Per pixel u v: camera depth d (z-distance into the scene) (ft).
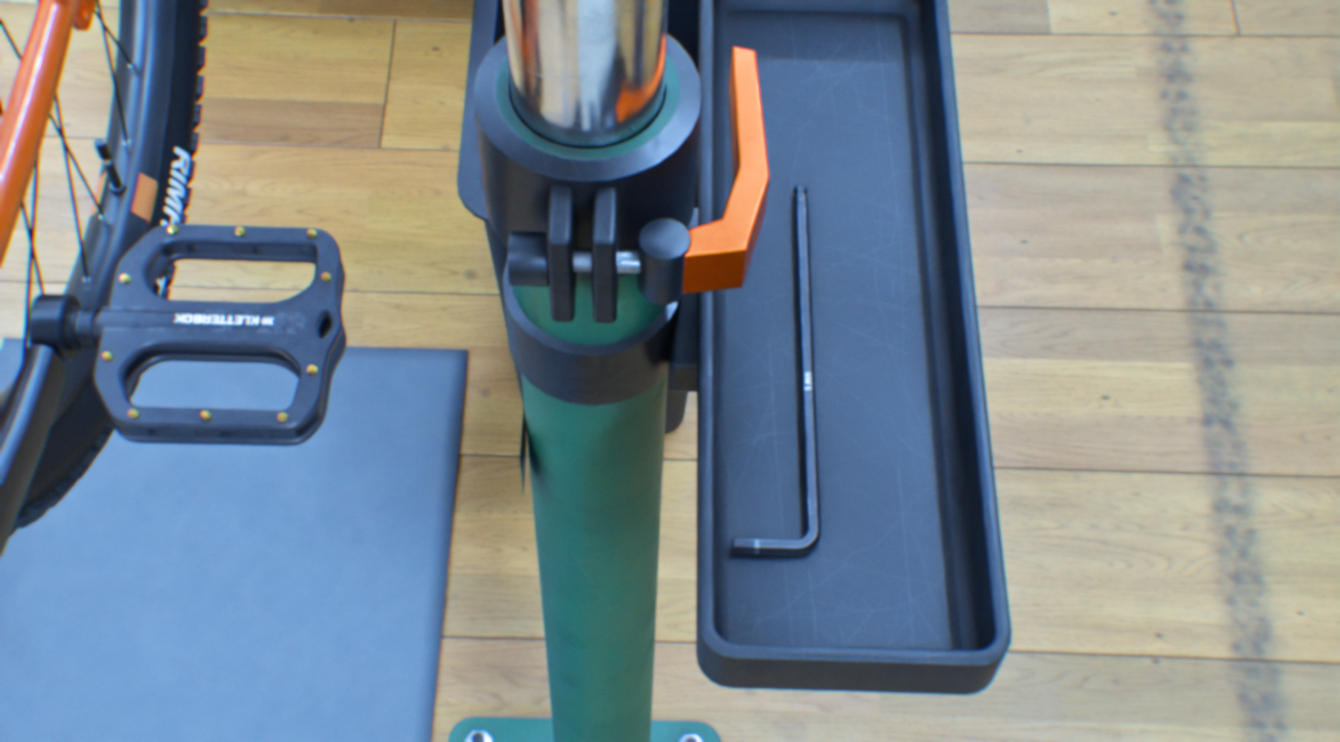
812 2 2.391
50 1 2.501
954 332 2.067
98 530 4.845
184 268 5.359
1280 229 5.522
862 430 2.021
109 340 2.369
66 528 4.847
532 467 2.430
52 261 5.363
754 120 1.863
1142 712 4.628
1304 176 5.641
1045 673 4.681
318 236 2.473
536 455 2.368
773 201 2.206
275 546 4.826
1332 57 5.923
